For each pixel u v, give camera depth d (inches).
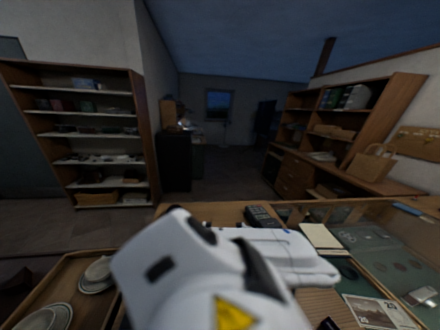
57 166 57.37
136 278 3.70
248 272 3.45
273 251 5.94
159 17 62.77
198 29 70.68
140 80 51.25
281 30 67.66
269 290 2.91
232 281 3.16
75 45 48.33
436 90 39.48
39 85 50.49
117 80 53.65
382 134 48.55
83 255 24.99
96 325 17.72
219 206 29.24
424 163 41.43
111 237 55.44
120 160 60.70
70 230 57.48
